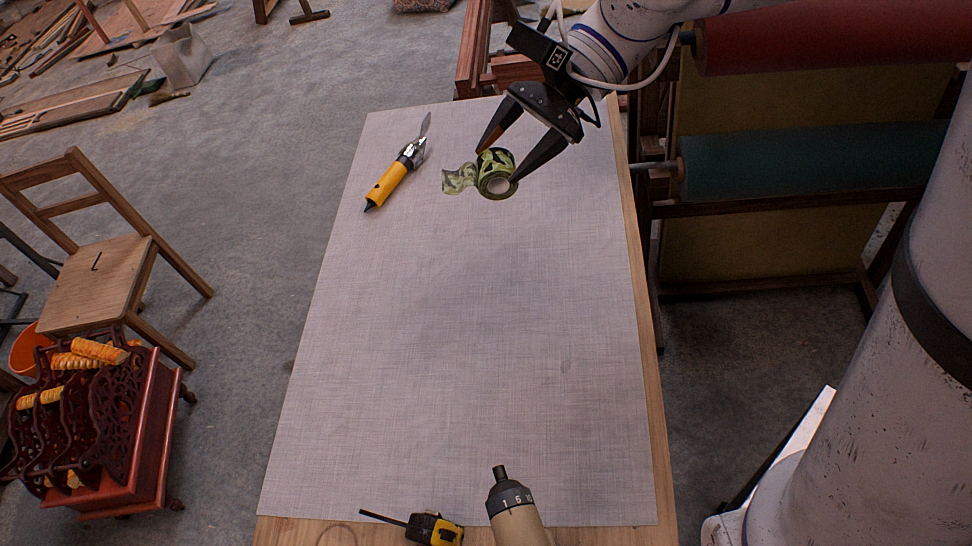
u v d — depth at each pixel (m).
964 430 0.182
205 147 3.056
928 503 0.218
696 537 1.415
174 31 3.544
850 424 0.256
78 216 2.920
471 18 1.910
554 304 0.973
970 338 0.165
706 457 1.541
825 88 1.182
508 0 2.401
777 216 1.546
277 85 3.321
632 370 0.869
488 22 2.068
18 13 5.888
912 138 1.042
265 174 2.770
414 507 0.799
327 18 3.782
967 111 0.151
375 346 0.989
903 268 0.198
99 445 1.391
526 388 0.885
